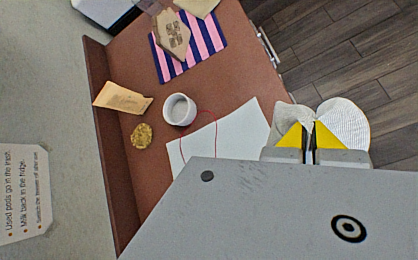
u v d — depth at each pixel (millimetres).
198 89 555
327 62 1211
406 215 50
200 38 574
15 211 364
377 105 1067
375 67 1095
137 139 611
